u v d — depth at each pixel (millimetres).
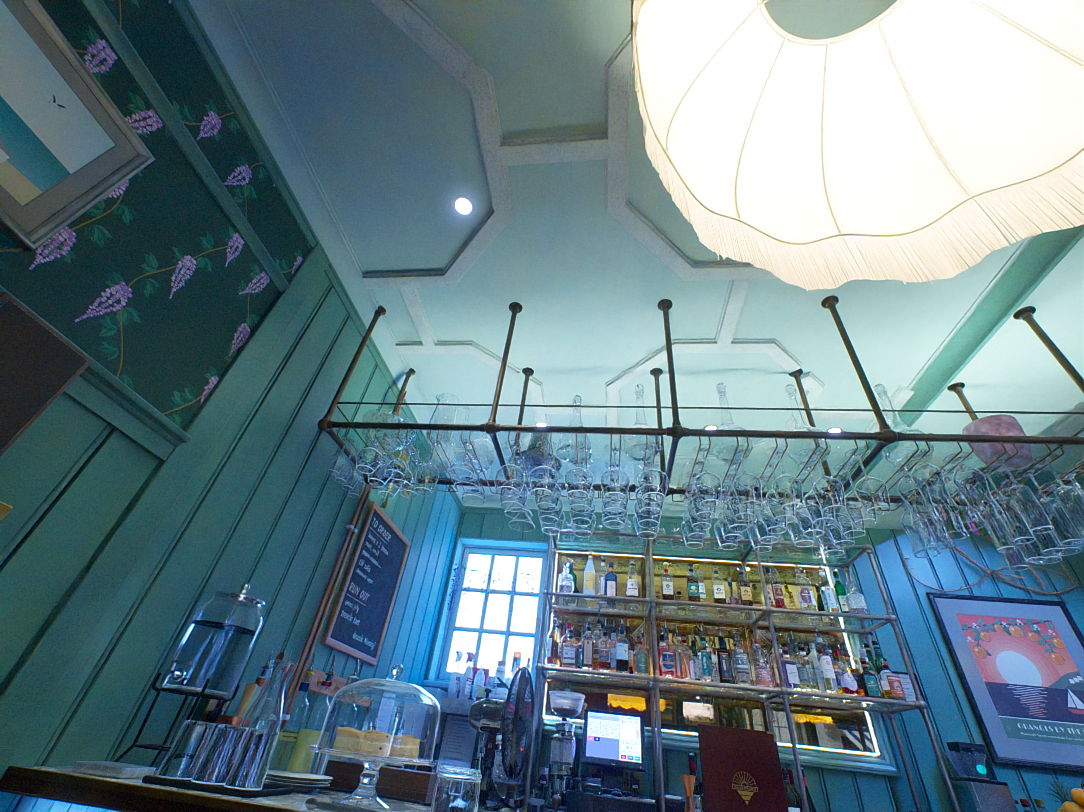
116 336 1156
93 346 1105
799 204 833
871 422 2605
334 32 1413
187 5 1321
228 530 1505
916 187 780
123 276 1171
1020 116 704
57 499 1041
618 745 2601
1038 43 696
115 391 1129
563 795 2432
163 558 1287
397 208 1859
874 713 2731
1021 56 709
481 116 1535
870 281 1904
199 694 1164
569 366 2498
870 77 821
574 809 2137
